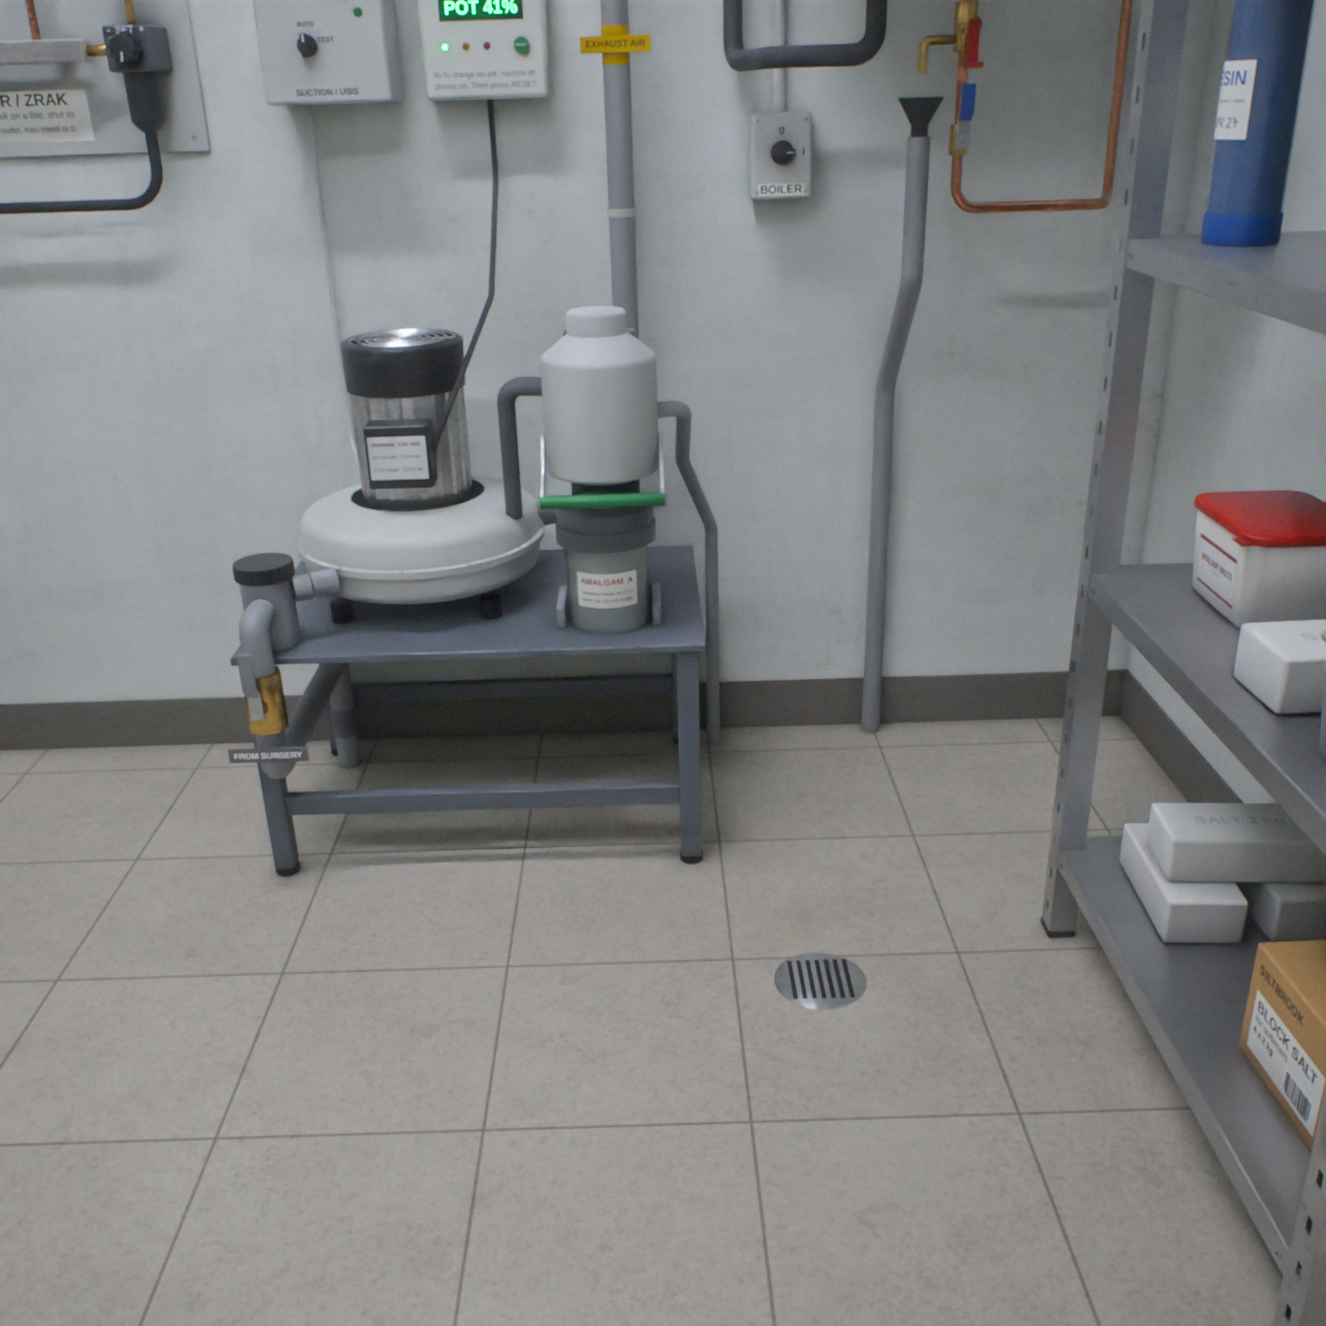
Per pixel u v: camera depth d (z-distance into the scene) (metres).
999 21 1.910
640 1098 1.490
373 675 2.318
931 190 2.003
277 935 1.806
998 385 2.125
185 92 1.927
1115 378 1.448
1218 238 1.307
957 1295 1.234
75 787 2.222
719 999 1.650
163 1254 1.305
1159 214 1.379
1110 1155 1.390
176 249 2.023
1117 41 1.923
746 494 2.193
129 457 2.154
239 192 1.991
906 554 2.239
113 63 1.845
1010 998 1.636
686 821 1.917
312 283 2.046
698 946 1.755
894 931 1.773
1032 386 2.126
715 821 2.057
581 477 1.729
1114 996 1.633
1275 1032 1.257
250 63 1.920
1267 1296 1.223
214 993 1.690
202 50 1.912
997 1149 1.403
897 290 2.062
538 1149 1.422
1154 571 1.544
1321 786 1.062
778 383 2.119
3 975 1.739
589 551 1.776
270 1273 1.280
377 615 1.930
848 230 2.025
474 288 2.053
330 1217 1.343
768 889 1.876
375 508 2.123
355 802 1.902
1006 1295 1.232
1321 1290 1.066
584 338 1.691
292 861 1.936
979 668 2.327
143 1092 1.522
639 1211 1.338
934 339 2.094
